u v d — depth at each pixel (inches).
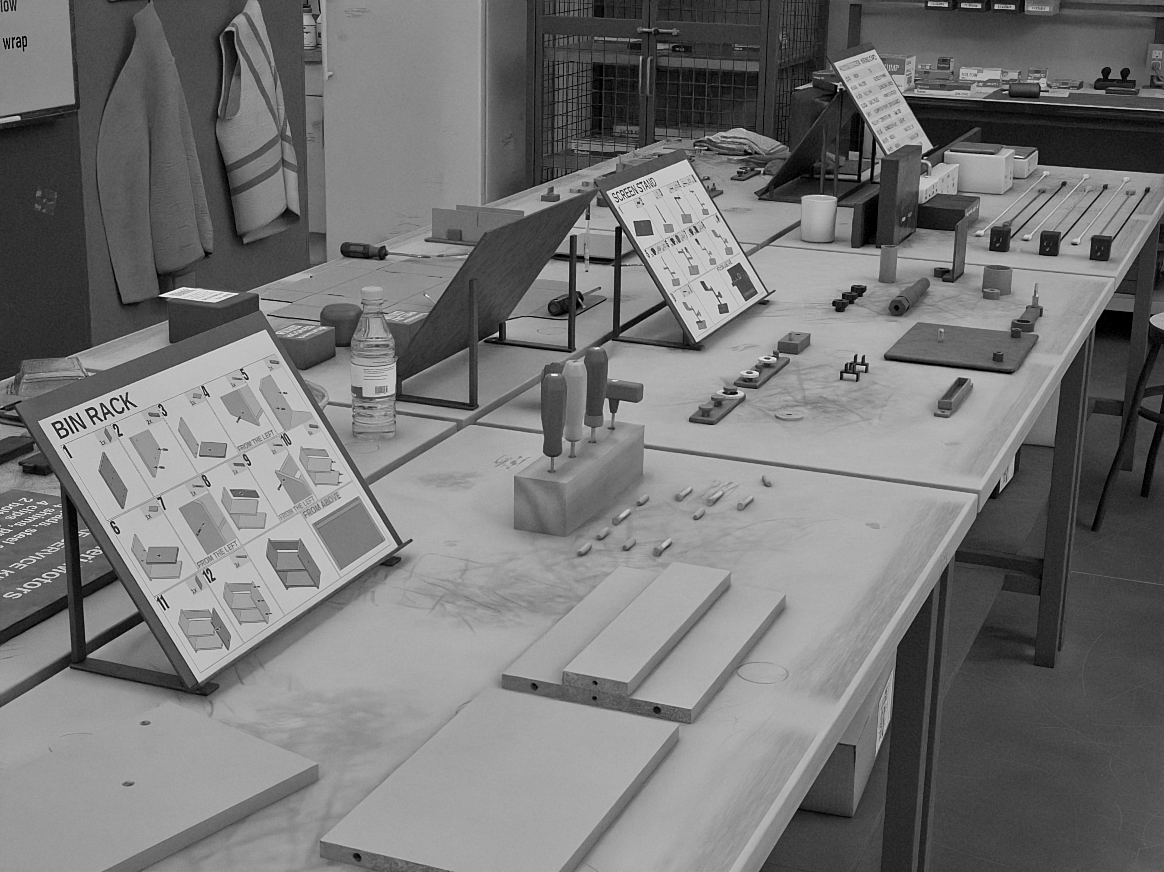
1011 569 161.39
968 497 95.98
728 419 108.96
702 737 68.79
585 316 133.57
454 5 281.76
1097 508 191.05
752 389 115.40
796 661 75.59
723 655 74.49
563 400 88.46
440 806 62.10
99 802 61.94
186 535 74.54
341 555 82.09
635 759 65.63
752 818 62.95
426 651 75.92
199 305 122.25
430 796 62.75
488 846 59.61
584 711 69.31
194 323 122.75
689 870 59.60
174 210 207.01
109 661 74.44
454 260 151.33
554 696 71.82
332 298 137.24
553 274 147.29
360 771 65.75
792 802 65.46
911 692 98.39
